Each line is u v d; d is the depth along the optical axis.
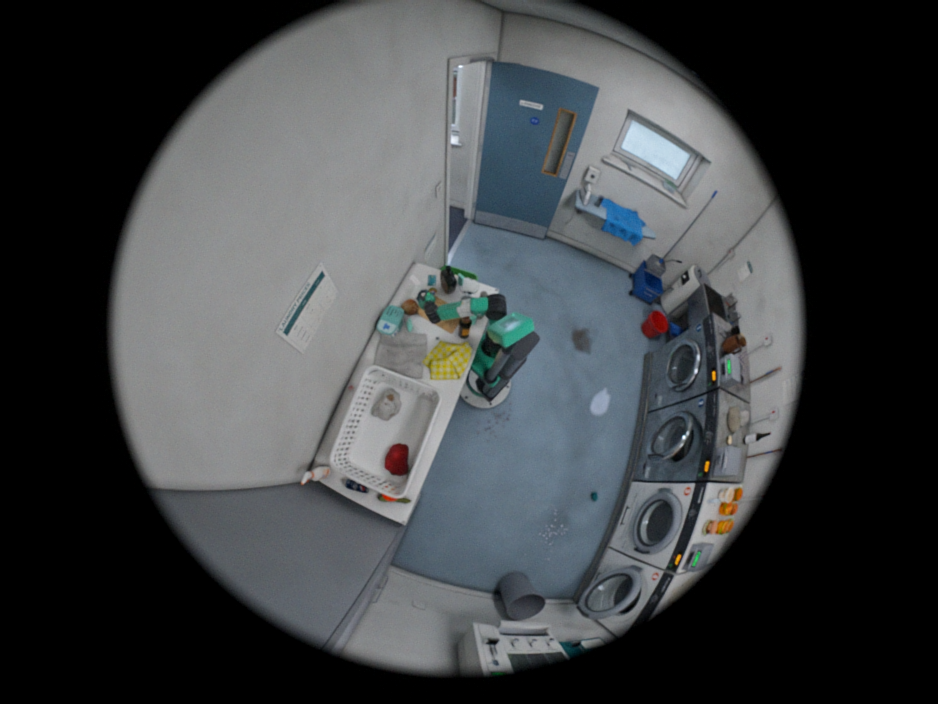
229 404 0.562
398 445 1.229
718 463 0.867
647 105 1.170
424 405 1.351
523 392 2.279
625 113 1.367
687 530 0.829
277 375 0.783
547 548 1.650
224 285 0.467
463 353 1.460
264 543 0.414
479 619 0.998
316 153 0.577
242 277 0.521
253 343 0.631
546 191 2.424
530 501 1.862
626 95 1.203
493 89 1.547
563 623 0.915
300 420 0.997
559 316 2.618
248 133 0.329
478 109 1.804
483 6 0.670
